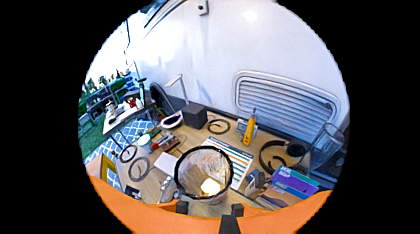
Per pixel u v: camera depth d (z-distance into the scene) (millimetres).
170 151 377
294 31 166
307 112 291
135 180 260
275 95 346
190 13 313
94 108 1597
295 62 233
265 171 280
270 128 447
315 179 371
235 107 513
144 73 1123
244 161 321
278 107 371
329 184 293
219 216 187
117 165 299
